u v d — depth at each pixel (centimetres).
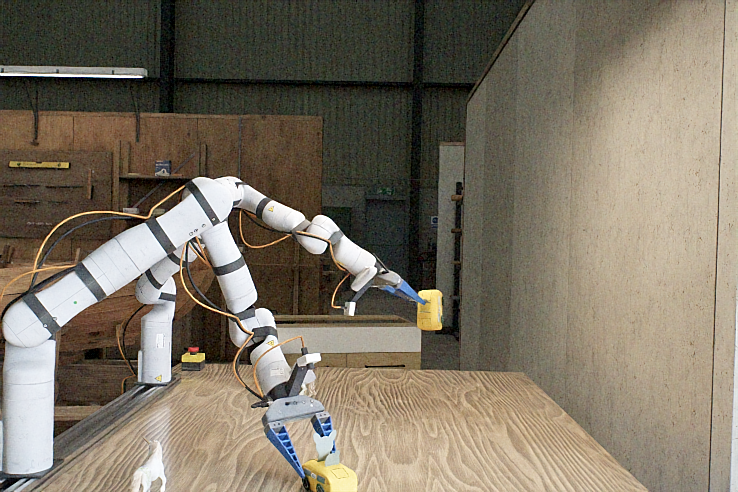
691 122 166.8
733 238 145.7
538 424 198.6
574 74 272.2
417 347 382.8
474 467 160.6
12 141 712.7
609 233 225.3
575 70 270.6
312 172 705.0
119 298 396.2
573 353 263.8
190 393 225.9
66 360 409.8
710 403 153.9
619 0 221.0
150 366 222.4
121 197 710.7
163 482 139.0
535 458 168.2
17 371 138.7
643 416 192.6
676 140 175.2
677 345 171.7
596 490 147.9
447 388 242.0
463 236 633.2
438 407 215.3
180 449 168.6
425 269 1555.4
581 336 253.8
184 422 192.1
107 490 141.4
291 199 706.1
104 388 409.5
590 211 246.5
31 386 139.2
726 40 150.8
